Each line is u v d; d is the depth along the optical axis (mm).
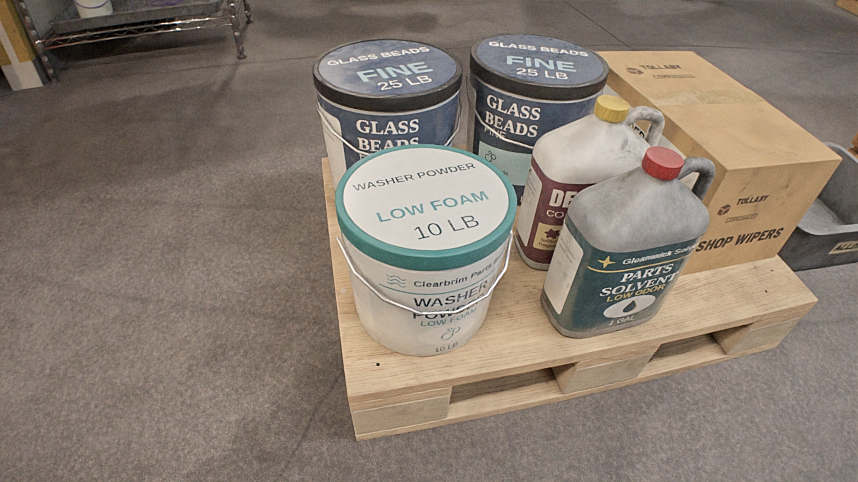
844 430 699
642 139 631
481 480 654
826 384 764
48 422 679
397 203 539
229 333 820
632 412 732
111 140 1270
